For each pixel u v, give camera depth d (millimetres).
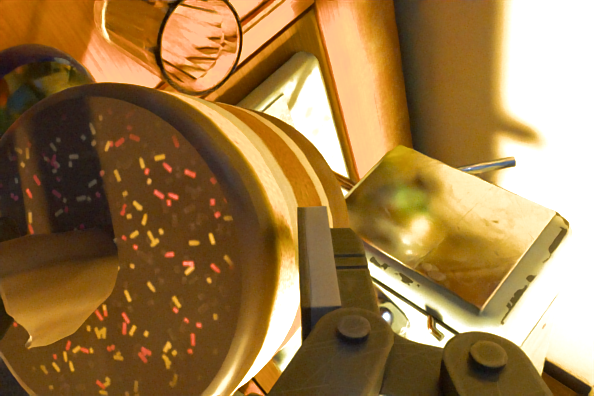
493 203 292
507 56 484
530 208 284
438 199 304
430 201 305
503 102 526
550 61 455
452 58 534
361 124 558
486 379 70
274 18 414
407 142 642
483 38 489
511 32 463
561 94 470
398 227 299
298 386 70
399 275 287
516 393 68
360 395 68
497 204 291
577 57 434
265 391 657
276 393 69
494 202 292
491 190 298
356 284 97
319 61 471
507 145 564
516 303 262
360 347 76
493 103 537
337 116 523
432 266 278
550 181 555
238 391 577
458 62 532
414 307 288
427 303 278
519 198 289
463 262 274
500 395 68
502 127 551
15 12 286
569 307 689
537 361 378
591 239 571
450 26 508
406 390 75
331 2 451
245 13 394
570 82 455
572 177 529
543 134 517
